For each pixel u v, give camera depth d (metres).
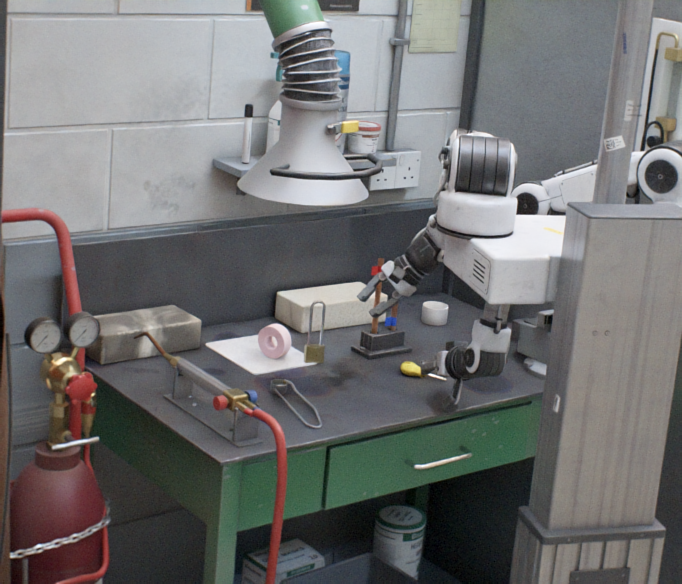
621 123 2.293
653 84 3.028
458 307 3.468
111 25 2.886
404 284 2.921
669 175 2.458
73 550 2.601
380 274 2.962
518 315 3.421
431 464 2.789
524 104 3.344
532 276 2.291
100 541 2.651
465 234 2.381
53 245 2.932
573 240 2.255
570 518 2.340
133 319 2.974
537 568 2.340
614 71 2.283
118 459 3.165
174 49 2.989
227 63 3.078
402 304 3.450
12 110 2.802
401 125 3.423
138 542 3.256
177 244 3.060
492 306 2.699
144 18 2.931
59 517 2.582
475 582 3.629
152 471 2.749
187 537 3.339
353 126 2.569
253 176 2.541
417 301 3.484
